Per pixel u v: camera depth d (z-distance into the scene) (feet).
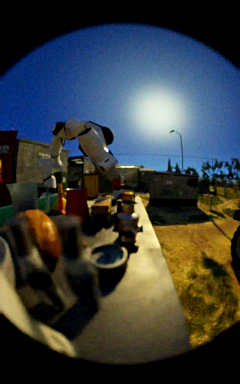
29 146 9.247
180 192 12.151
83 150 1.348
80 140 1.140
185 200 12.222
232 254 2.199
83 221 1.038
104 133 1.408
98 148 1.235
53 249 0.388
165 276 0.379
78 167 36.737
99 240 0.727
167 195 12.340
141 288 0.326
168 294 0.271
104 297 0.276
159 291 0.297
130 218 0.661
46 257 0.342
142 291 0.309
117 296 0.286
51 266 0.361
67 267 0.184
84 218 1.047
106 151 1.338
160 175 12.101
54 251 0.388
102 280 0.369
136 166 33.624
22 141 7.792
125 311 0.213
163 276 0.381
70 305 0.202
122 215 0.689
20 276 0.220
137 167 35.192
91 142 1.156
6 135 3.952
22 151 8.230
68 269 0.185
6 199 5.019
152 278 0.379
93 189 2.388
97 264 0.380
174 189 12.172
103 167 1.262
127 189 1.457
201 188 24.998
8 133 4.066
